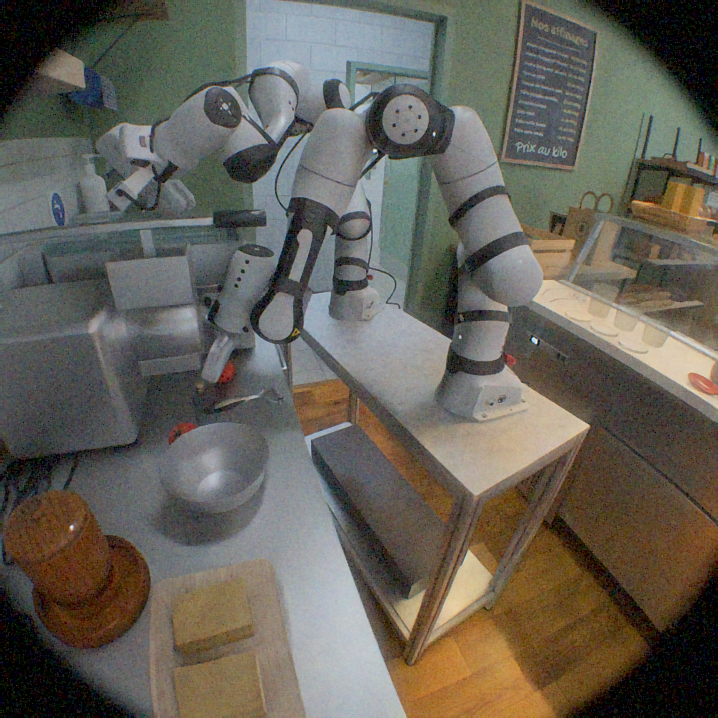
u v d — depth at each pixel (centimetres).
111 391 59.4
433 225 209.1
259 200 313.9
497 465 70.8
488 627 118.9
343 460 153.7
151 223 58.7
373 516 130.7
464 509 67.7
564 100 194.8
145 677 35.4
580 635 114.1
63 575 33.8
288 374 154.9
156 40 127.9
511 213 63.8
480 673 105.7
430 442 75.8
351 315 125.6
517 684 101.8
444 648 113.0
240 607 39.5
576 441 81.7
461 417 83.3
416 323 126.8
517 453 73.8
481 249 64.6
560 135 205.2
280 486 61.7
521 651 111.1
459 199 62.8
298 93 78.8
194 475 60.9
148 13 107.8
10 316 53.7
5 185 71.0
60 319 53.2
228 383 87.1
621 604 122.6
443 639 115.6
